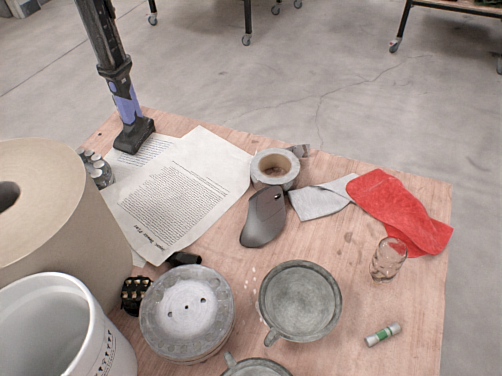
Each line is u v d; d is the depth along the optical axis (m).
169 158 0.761
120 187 0.708
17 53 2.667
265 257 0.606
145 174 0.734
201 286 0.519
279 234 0.634
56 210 0.425
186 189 0.705
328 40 2.643
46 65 2.549
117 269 0.541
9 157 0.485
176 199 0.690
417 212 0.627
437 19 2.792
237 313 0.547
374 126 2.027
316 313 0.531
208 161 0.752
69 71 2.490
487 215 1.622
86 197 0.450
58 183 0.452
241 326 0.535
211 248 0.621
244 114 2.132
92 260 0.476
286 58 2.506
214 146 0.780
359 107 2.139
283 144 0.779
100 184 0.681
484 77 2.290
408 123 2.034
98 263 0.490
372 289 0.564
